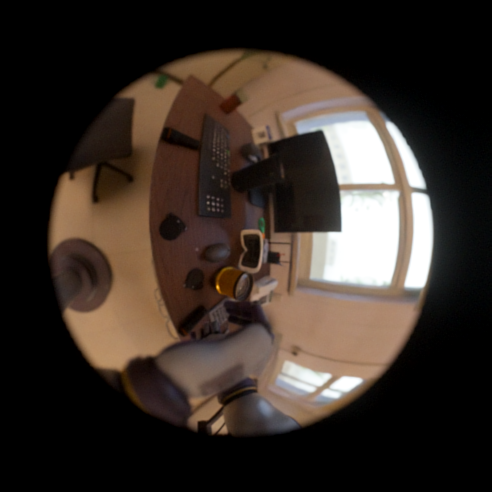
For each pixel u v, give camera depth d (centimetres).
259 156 47.5
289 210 43.6
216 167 30.1
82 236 25.5
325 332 50.1
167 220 21.2
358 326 34.8
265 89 46.1
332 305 48.8
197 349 5.2
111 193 39.8
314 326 56.1
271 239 74.6
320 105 30.5
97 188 30.2
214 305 33.8
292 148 36.8
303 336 61.3
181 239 24.6
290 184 41.3
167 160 18.9
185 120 18.9
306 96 30.7
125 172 40.7
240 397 5.4
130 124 17.5
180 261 24.5
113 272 44.2
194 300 27.5
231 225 39.8
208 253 29.5
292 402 57.6
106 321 31.9
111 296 40.4
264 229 63.9
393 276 27.0
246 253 46.1
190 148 23.0
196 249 28.3
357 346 31.3
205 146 25.5
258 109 57.6
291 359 67.4
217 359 5.0
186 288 25.7
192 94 16.3
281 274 72.1
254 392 6.5
